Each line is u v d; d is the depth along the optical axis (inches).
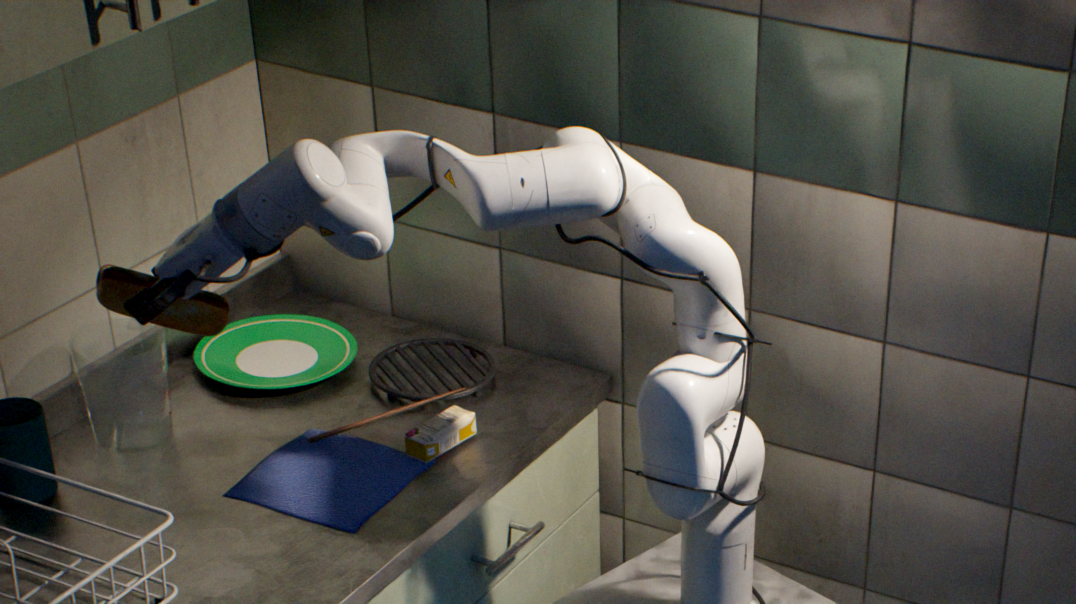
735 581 100.01
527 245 110.46
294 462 103.02
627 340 110.60
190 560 95.34
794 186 100.60
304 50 110.78
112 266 90.61
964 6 91.70
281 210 85.40
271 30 111.15
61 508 98.95
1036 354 99.10
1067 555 104.36
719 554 98.76
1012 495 104.08
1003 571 106.84
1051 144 93.12
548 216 88.38
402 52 107.73
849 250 101.00
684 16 98.63
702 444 92.48
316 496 100.31
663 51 100.17
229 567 94.90
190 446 104.22
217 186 112.64
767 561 114.15
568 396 109.59
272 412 107.40
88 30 82.63
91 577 85.39
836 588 112.78
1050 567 105.25
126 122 104.80
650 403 92.26
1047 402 100.21
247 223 86.11
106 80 102.73
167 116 107.45
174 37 106.35
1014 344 99.39
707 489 93.87
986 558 106.86
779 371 106.85
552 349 113.45
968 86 93.56
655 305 108.45
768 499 111.73
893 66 94.79
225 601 92.55
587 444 112.40
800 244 102.17
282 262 118.05
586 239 90.36
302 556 95.81
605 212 89.17
